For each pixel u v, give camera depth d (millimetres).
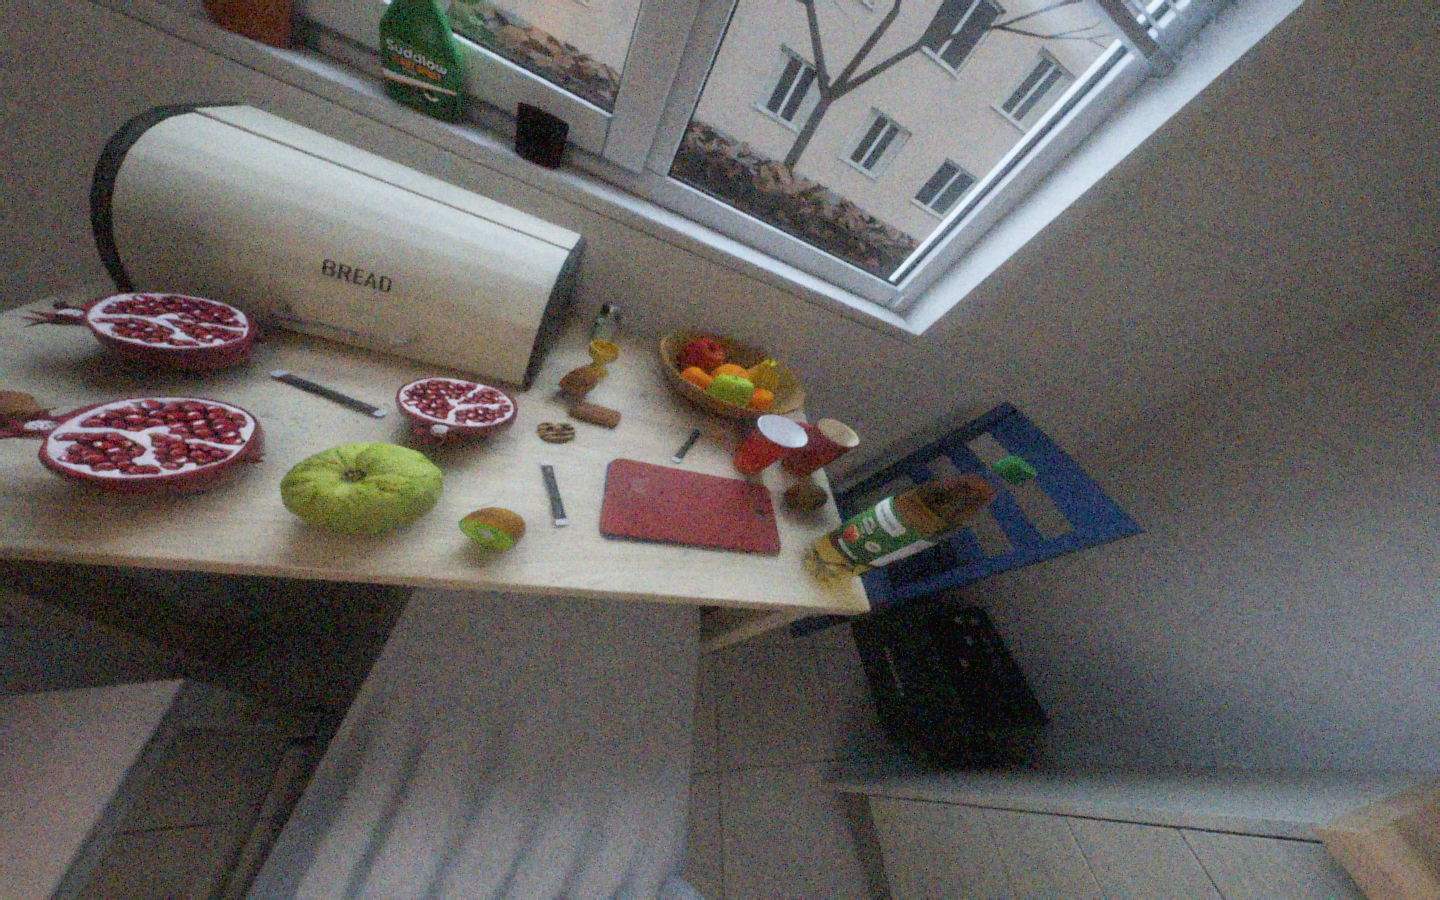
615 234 668
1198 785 678
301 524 346
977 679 1290
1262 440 962
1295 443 918
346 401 439
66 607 428
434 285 475
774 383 765
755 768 977
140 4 441
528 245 528
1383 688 737
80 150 542
